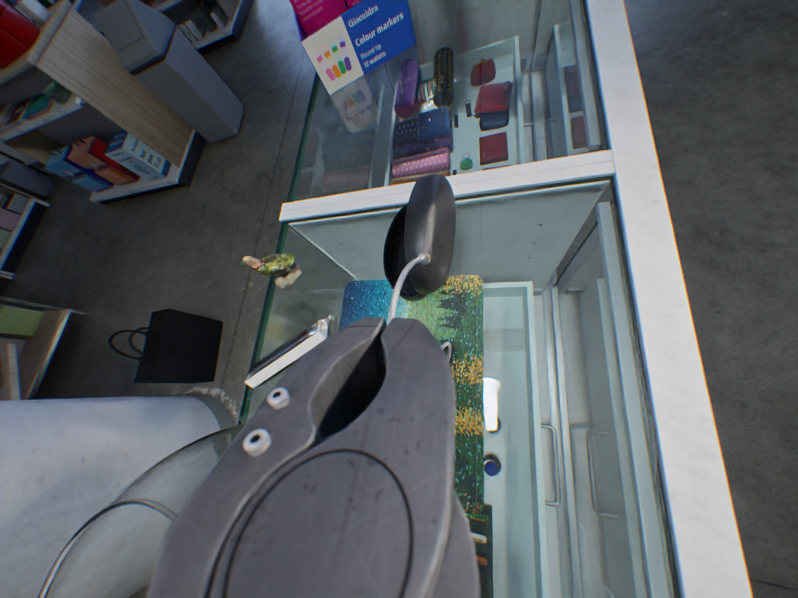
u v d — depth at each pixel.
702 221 1.110
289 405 0.083
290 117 2.202
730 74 1.237
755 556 0.823
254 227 1.961
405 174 0.932
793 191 1.045
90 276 2.473
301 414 0.079
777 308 0.965
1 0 1.476
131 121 1.982
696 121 1.226
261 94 2.438
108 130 2.273
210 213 2.174
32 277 2.825
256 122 2.336
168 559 0.052
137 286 2.204
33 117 1.883
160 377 1.398
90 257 2.569
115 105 1.896
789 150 1.086
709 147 1.179
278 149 2.132
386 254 0.374
